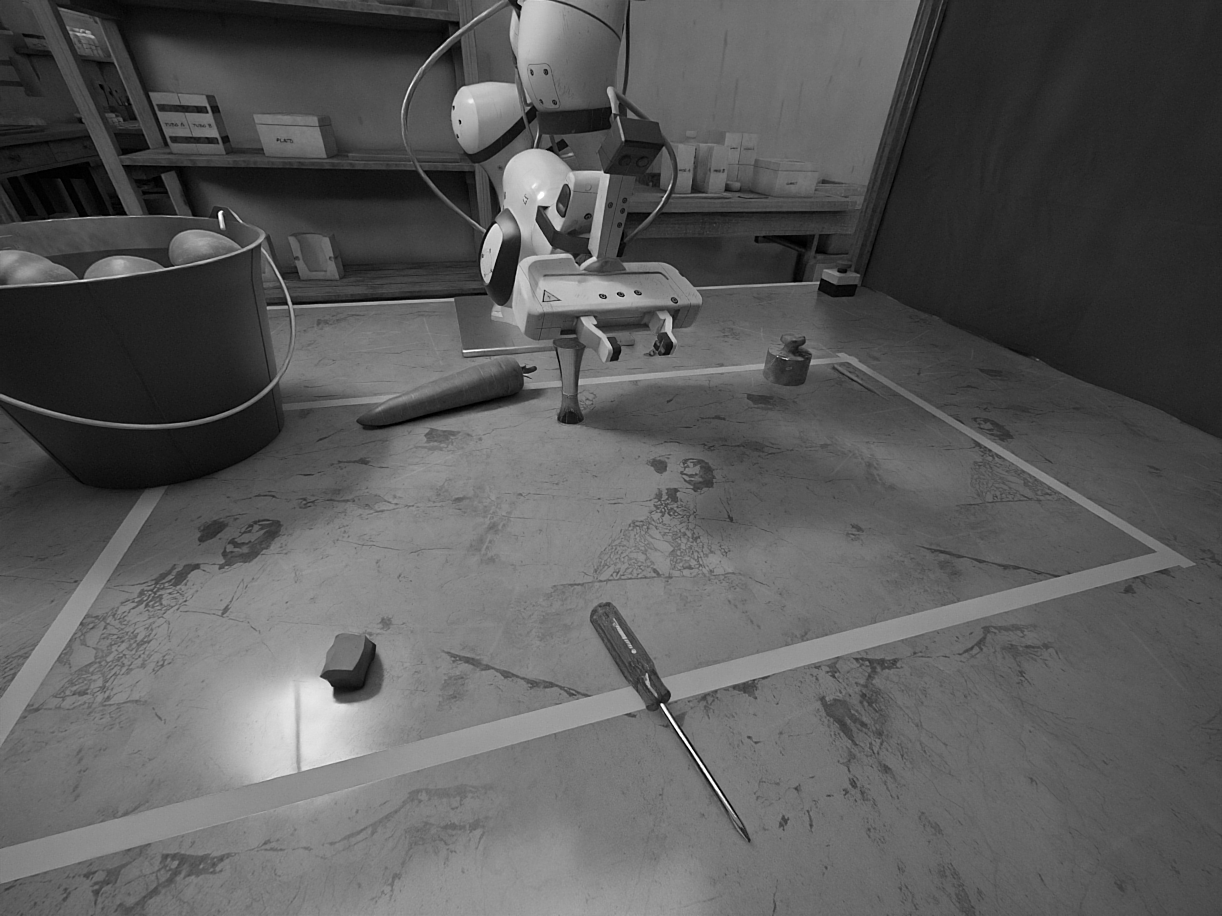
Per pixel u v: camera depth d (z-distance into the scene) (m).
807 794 0.352
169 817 0.325
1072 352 0.970
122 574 0.483
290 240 1.840
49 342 0.459
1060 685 0.431
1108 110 0.873
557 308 0.477
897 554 0.552
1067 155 0.940
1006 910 0.305
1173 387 0.853
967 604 0.499
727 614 0.476
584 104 0.565
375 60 1.809
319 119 1.608
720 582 0.508
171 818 0.324
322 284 1.884
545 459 0.670
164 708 0.381
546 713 0.391
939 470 0.690
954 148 1.137
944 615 0.486
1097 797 0.360
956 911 0.304
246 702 0.388
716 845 0.326
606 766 0.361
